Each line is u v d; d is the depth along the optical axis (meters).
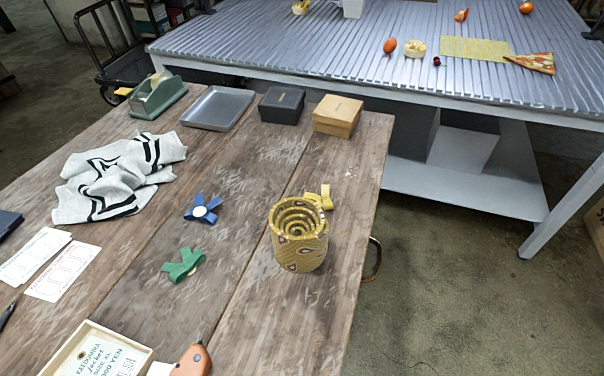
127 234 0.496
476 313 1.322
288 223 0.446
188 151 0.641
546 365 1.182
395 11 1.615
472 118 1.484
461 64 1.203
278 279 0.439
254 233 0.495
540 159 2.011
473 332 1.268
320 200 0.537
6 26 3.616
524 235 1.599
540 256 1.512
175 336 0.387
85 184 0.546
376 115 0.728
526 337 1.253
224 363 0.365
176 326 0.395
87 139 0.672
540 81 1.078
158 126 0.704
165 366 0.352
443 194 1.482
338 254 0.467
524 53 1.257
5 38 3.548
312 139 0.665
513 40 1.337
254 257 0.464
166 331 0.391
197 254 0.448
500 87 1.063
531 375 1.159
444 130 1.458
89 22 3.181
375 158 0.620
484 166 1.618
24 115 2.424
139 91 0.721
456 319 1.305
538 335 1.258
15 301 0.415
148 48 1.318
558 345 1.231
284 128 0.694
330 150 0.639
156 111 0.722
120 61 2.416
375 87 1.125
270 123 0.709
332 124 0.652
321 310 0.408
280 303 0.415
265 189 0.563
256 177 0.585
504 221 1.663
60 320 0.402
